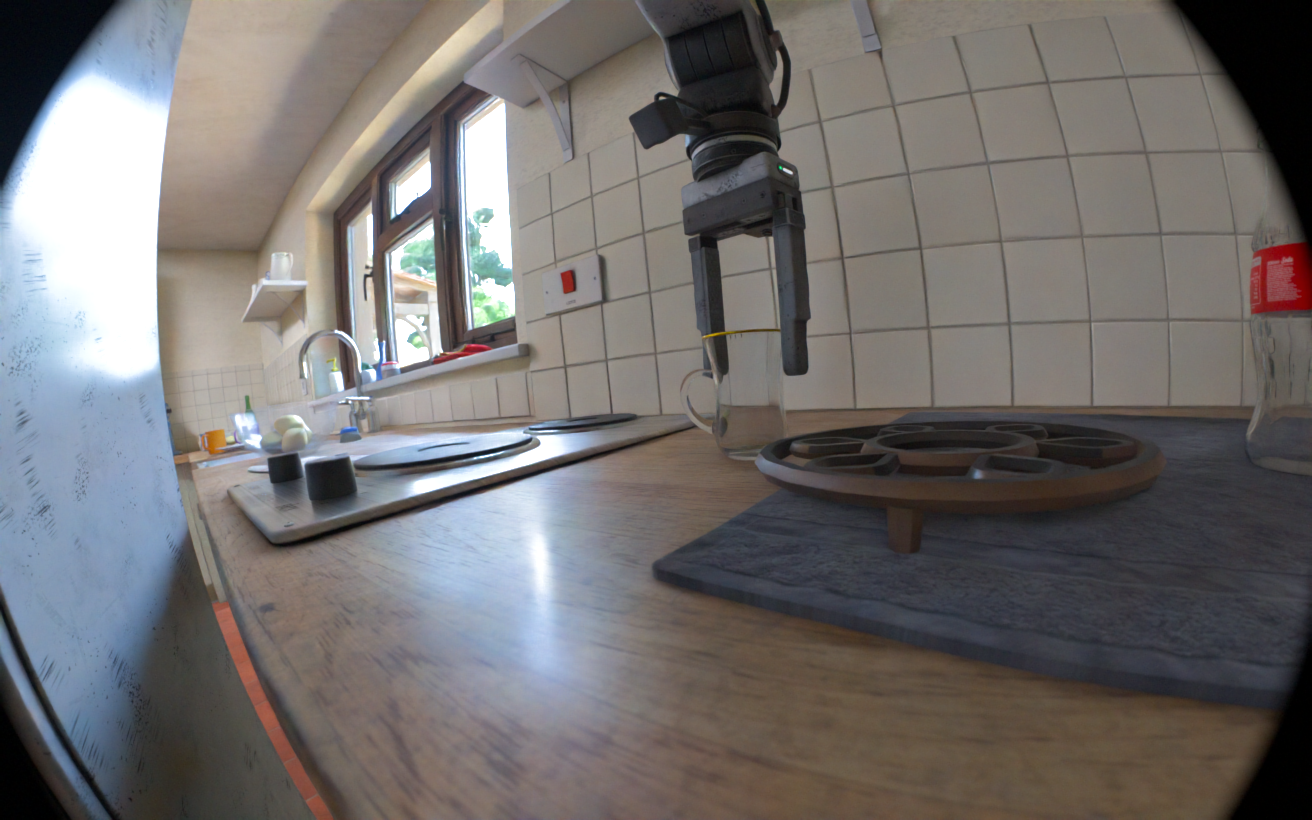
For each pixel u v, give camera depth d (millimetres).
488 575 142
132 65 148
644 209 674
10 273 90
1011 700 57
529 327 867
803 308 266
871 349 529
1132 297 330
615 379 769
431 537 187
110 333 181
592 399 806
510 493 264
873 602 93
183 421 2085
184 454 1929
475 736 68
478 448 368
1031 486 93
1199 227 262
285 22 814
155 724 157
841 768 54
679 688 79
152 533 215
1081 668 54
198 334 2138
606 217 718
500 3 807
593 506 219
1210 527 79
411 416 1213
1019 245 398
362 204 1614
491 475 289
